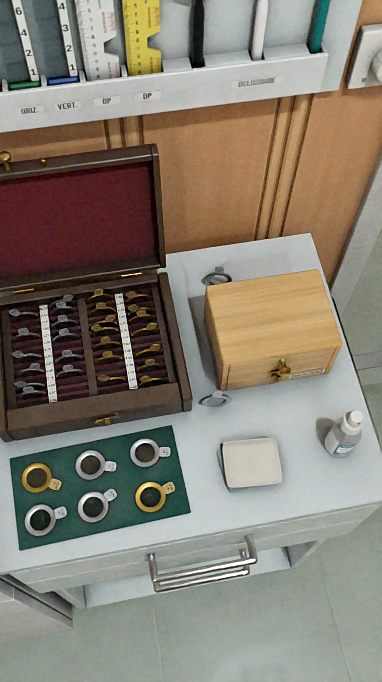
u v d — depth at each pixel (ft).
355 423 2.567
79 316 3.027
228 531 2.751
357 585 5.116
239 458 2.781
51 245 2.917
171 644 4.916
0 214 2.732
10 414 2.763
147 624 4.974
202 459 2.835
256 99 2.566
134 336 2.983
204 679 4.817
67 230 2.866
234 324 2.787
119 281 3.054
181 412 2.927
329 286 4.232
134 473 2.795
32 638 4.921
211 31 2.347
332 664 4.872
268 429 2.898
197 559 3.257
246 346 2.743
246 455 2.788
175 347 2.906
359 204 3.518
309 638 4.947
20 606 3.214
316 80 2.536
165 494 2.750
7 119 2.429
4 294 3.178
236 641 4.931
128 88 2.405
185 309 3.155
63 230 2.862
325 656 4.895
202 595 5.068
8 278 3.022
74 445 2.845
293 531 3.048
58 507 2.728
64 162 2.547
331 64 2.580
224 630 4.963
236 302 2.834
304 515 2.747
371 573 5.156
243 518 2.729
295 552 4.603
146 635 4.940
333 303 3.459
